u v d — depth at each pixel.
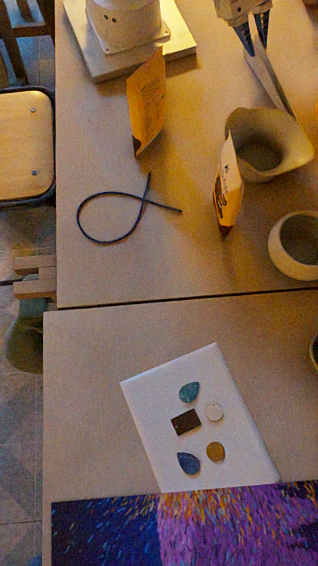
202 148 0.787
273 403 0.637
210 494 0.598
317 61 0.847
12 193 1.049
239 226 0.734
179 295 0.696
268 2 0.773
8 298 1.597
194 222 0.738
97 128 0.808
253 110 0.739
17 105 1.137
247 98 0.822
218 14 0.779
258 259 0.713
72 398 0.647
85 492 0.604
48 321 0.687
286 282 0.699
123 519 0.591
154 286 0.702
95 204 0.755
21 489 1.384
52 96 1.146
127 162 0.781
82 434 0.630
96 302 0.696
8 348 0.987
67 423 0.635
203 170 0.772
